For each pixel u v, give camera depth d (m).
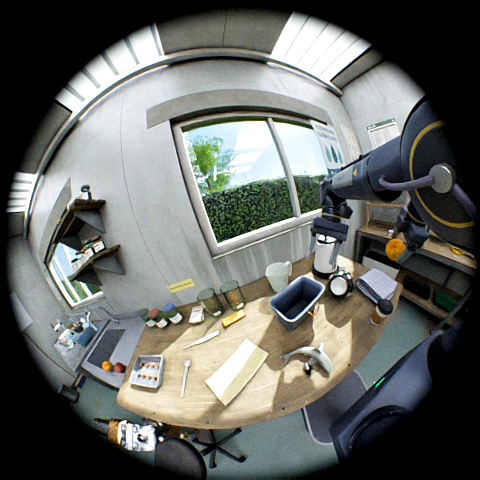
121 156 0.279
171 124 0.338
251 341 0.340
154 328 0.454
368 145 0.498
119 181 0.329
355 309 0.266
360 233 0.853
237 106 0.355
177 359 0.281
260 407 0.103
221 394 0.151
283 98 0.349
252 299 0.565
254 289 0.636
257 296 0.575
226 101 0.321
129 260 0.475
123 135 0.224
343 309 0.300
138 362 0.210
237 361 0.265
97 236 0.287
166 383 0.165
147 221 0.457
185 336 0.404
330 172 0.617
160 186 0.426
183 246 0.549
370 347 0.115
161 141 0.339
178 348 0.335
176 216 0.496
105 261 0.336
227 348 0.329
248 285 0.688
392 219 0.613
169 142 0.356
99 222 0.319
